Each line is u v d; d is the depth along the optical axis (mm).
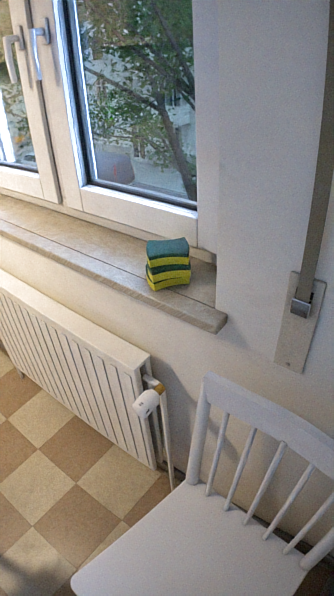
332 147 407
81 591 675
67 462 1413
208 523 810
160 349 927
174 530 799
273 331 658
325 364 619
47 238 994
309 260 516
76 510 1243
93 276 855
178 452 1222
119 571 717
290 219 522
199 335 798
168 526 808
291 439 604
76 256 905
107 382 1003
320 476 799
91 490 1312
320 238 486
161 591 677
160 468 1387
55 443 1488
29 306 1084
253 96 454
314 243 496
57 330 1042
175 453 1243
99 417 1225
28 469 1381
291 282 568
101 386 1058
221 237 621
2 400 1676
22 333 1272
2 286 1168
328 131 399
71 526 1189
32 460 1417
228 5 398
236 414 677
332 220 480
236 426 903
